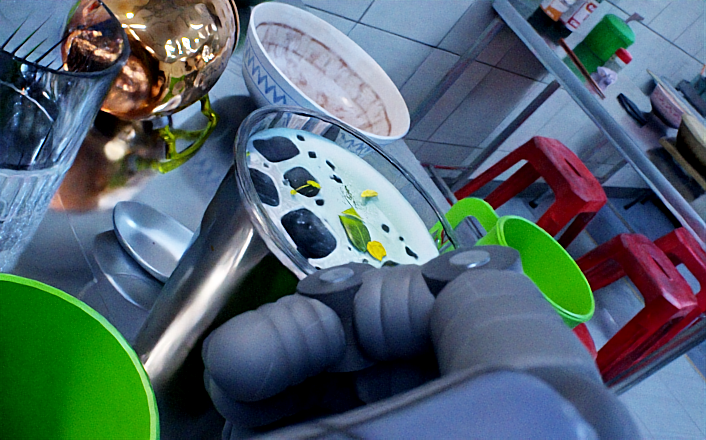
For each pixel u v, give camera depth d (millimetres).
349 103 592
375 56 1568
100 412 207
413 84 1756
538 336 66
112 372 201
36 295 194
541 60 1534
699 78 2722
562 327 70
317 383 108
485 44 1670
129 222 368
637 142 1427
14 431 230
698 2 2291
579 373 59
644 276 1919
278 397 104
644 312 1913
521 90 2123
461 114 2039
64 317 199
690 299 1986
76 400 213
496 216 452
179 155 428
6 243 316
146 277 355
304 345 93
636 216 3995
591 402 55
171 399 248
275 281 201
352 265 105
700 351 3138
